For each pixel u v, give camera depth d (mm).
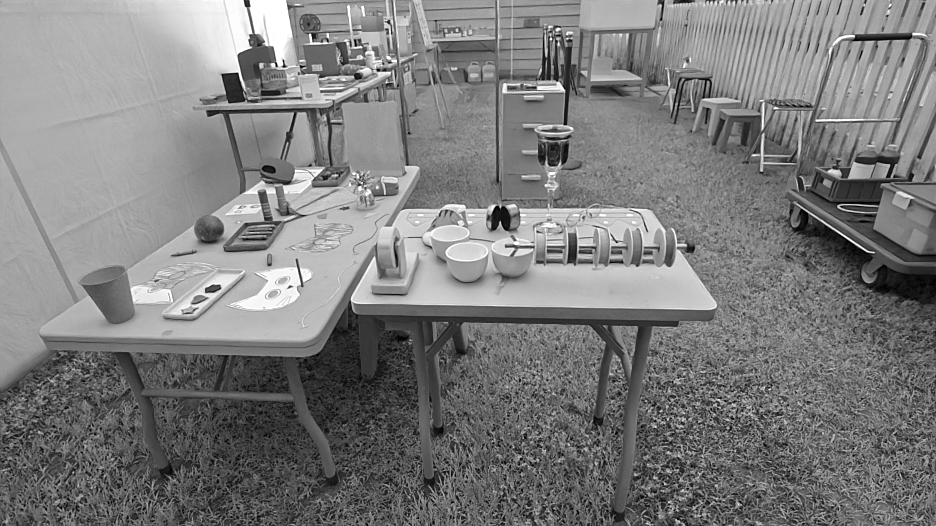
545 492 1154
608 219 1080
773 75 3840
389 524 1087
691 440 1283
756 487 1161
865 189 2226
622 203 2855
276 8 3034
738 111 3741
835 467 1203
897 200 1829
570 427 1329
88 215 1702
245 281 1132
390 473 1209
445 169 3597
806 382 1474
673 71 6404
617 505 1076
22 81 1467
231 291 1092
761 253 2236
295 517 1133
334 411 1429
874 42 2772
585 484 1143
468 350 1673
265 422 1406
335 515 1134
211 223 1300
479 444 1294
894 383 1435
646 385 1485
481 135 4650
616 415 1364
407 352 1656
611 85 7339
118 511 1155
